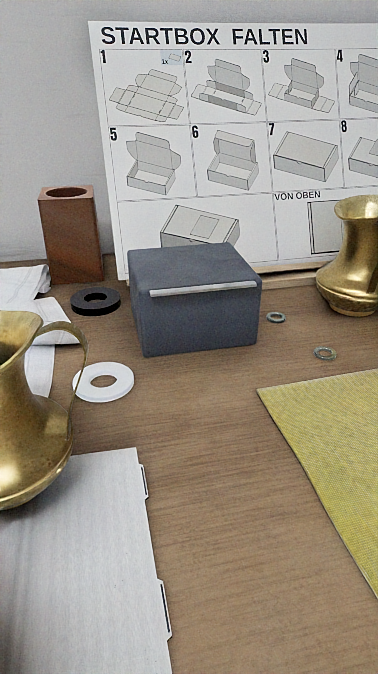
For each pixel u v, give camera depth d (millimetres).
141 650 224
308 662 222
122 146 543
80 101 587
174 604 245
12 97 569
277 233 587
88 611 239
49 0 529
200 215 566
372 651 226
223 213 571
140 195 551
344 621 238
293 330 492
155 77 546
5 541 274
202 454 337
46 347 458
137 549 269
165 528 284
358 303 488
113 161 542
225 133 566
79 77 574
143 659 221
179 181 559
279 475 320
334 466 323
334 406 380
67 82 574
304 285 589
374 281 470
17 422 268
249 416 373
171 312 423
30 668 218
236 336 453
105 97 536
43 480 272
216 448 342
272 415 369
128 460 328
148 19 558
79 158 622
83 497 301
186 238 564
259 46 568
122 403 387
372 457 332
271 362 439
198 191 564
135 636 229
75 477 315
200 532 282
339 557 268
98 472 319
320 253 600
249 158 574
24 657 222
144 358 446
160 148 552
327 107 590
